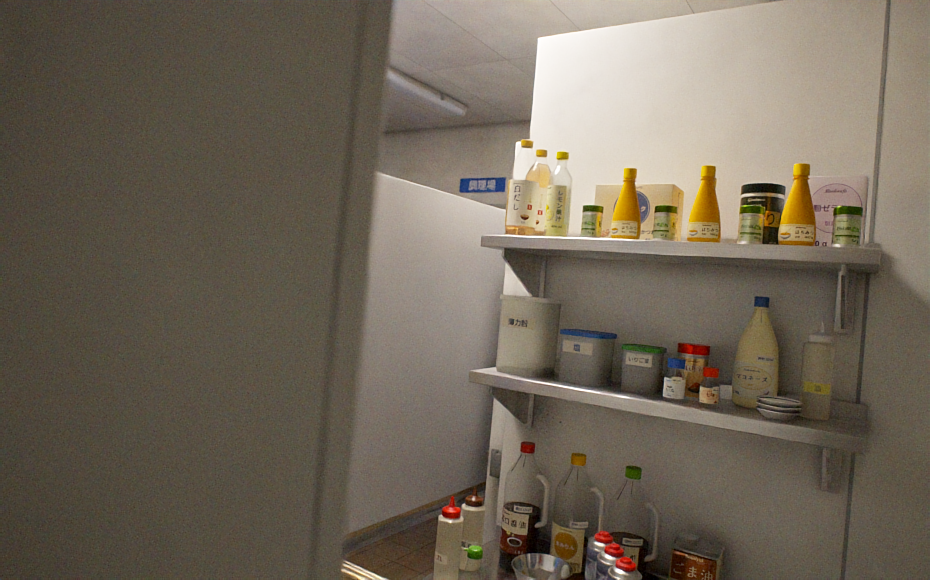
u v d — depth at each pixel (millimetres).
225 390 200
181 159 182
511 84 3278
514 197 1625
